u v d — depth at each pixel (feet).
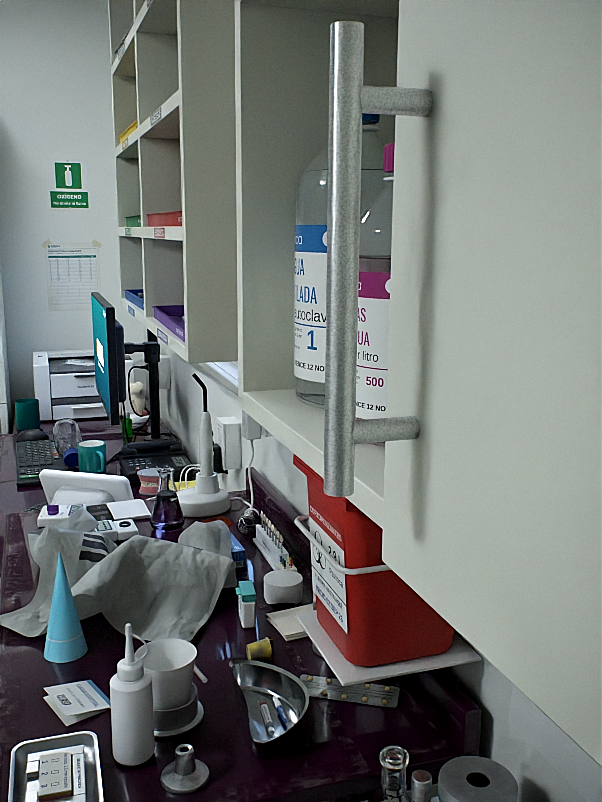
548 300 0.744
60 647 3.318
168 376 9.094
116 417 7.068
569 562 0.738
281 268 2.093
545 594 0.777
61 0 9.948
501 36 0.789
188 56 2.665
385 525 1.136
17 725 2.900
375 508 1.316
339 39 0.881
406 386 1.043
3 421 9.451
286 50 1.980
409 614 2.707
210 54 2.686
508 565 0.837
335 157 0.910
